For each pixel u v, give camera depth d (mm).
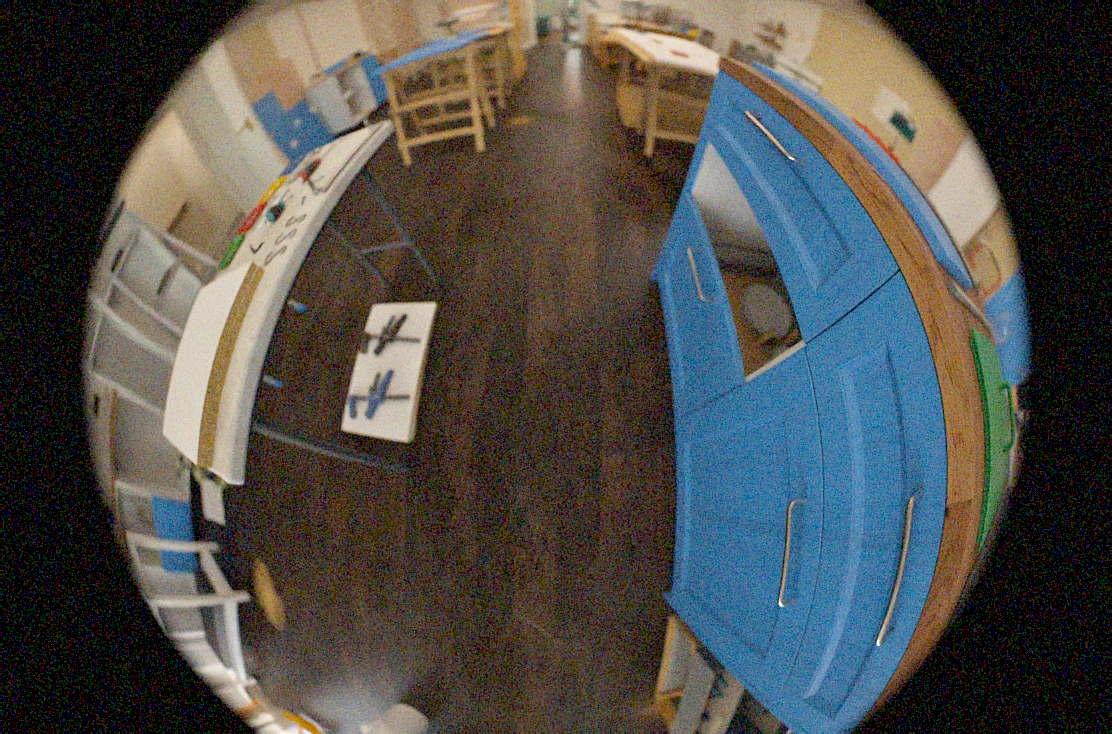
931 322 105
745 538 423
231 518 782
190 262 1363
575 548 829
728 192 683
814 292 296
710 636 403
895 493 136
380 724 313
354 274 1274
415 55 988
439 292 1191
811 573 222
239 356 278
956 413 69
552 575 797
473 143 1677
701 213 782
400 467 863
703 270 673
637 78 1915
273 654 456
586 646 686
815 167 232
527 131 1703
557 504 885
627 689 590
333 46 1320
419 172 1580
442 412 1005
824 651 119
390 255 1298
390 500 890
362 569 782
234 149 797
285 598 665
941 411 91
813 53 1102
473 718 520
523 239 1278
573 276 1190
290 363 1107
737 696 250
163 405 697
